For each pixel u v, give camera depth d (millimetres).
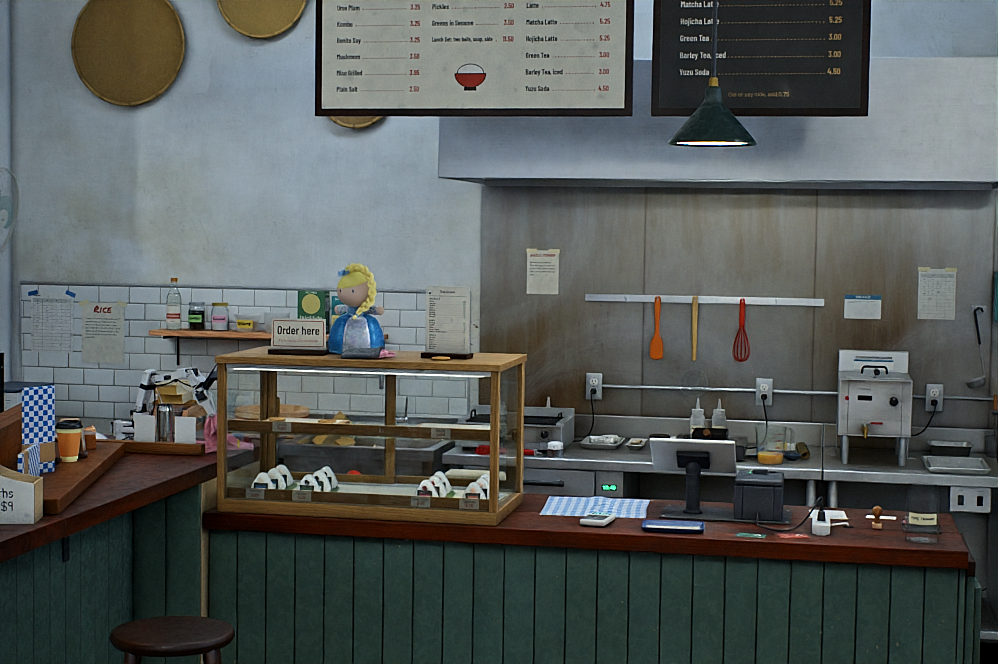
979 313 6643
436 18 5168
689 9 5007
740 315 6785
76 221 7422
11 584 4203
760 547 4580
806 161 5916
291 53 7172
